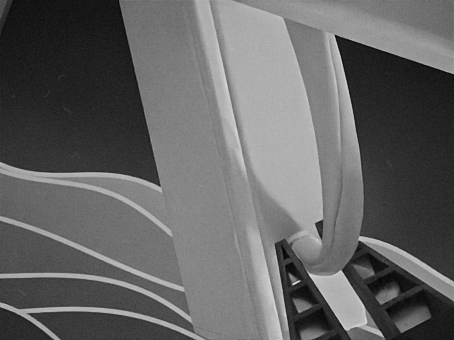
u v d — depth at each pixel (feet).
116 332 2.006
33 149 2.020
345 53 2.027
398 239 2.013
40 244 2.013
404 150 2.020
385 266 1.219
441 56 0.731
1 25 2.043
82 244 2.013
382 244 2.012
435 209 2.015
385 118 2.022
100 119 2.023
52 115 2.023
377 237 2.013
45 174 2.018
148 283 2.010
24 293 2.009
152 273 2.010
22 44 2.029
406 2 0.720
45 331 2.006
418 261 2.011
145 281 2.010
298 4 0.726
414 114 2.022
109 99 2.024
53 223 2.014
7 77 2.026
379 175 2.018
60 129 2.022
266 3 0.749
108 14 2.031
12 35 2.029
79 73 2.026
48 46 2.028
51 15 2.031
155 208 2.015
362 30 0.732
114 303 2.008
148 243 2.013
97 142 2.021
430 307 1.180
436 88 2.024
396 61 2.027
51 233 2.014
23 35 2.029
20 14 2.031
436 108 2.023
